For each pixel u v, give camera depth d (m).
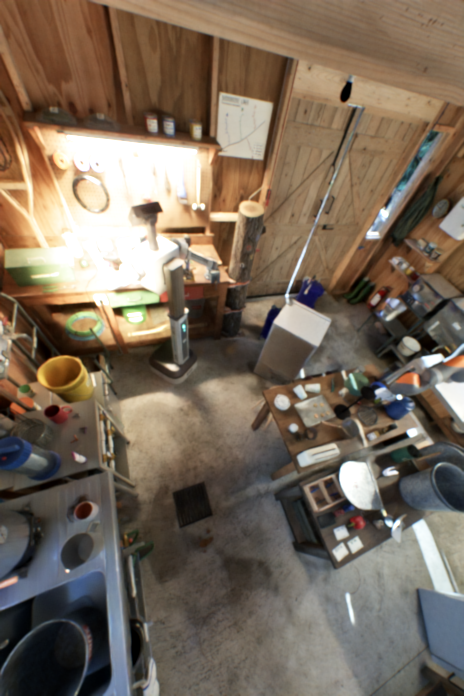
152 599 1.691
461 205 2.570
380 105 2.028
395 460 1.788
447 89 0.413
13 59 1.326
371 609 1.891
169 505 2.008
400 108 2.097
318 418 1.839
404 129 2.340
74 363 1.598
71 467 1.240
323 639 1.747
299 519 1.958
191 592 1.748
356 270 3.823
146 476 2.090
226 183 2.202
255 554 1.940
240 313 2.816
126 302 2.109
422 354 3.001
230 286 2.407
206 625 1.672
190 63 1.556
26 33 1.286
